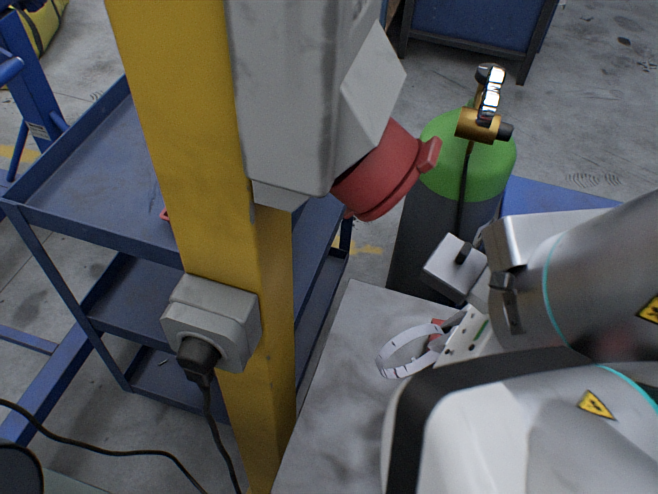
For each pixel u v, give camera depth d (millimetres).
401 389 234
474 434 188
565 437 183
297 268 1235
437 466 191
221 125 334
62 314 1662
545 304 320
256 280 464
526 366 229
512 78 2597
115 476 1375
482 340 417
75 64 2485
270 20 250
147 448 1423
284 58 264
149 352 1452
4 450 427
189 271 490
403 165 346
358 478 597
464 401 200
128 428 1453
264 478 1009
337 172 334
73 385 1521
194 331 462
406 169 346
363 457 612
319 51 255
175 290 475
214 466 1403
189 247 457
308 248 1273
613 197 2115
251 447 874
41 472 486
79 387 1518
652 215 250
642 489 157
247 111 298
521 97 2503
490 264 379
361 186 346
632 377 227
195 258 468
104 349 1187
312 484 590
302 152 309
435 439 195
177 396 1379
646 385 217
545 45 2804
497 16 2390
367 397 657
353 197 356
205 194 393
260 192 372
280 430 795
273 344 584
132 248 802
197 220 422
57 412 1471
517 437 189
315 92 274
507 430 191
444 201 944
